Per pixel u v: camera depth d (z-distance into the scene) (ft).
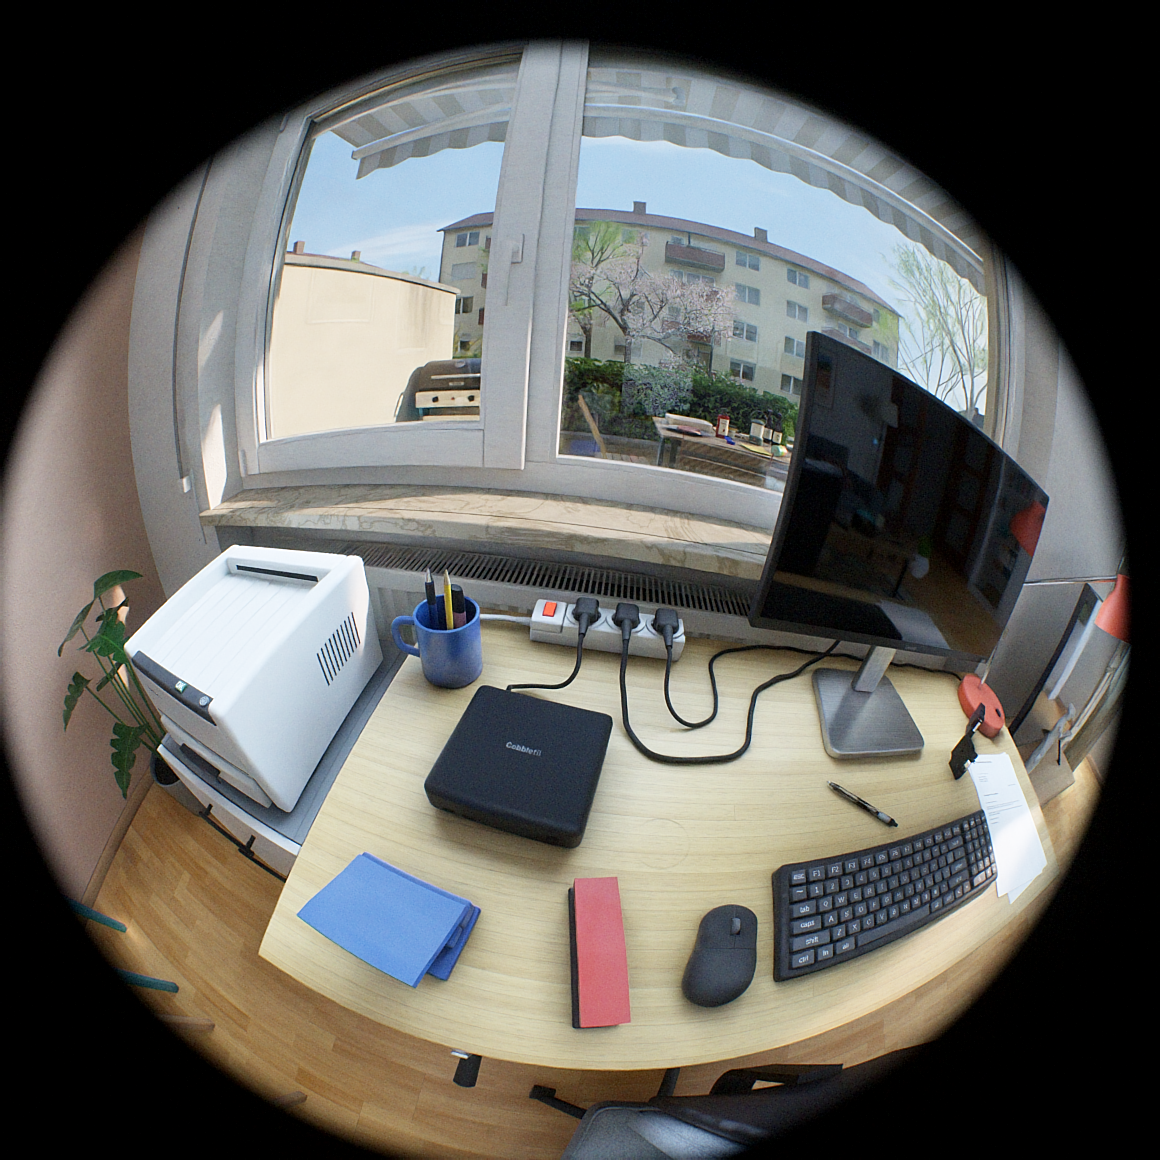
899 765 1.263
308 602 1.537
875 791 1.178
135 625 2.581
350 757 1.297
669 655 1.629
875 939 0.588
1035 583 0.947
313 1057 0.888
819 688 1.659
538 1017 0.614
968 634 1.149
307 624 1.505
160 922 1.205
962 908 0.509
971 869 0.604
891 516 1.019
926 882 0.678
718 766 1.377
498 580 2.356
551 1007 0.646
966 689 1.508
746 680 1.771
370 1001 0.563
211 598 1.688
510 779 1.144
